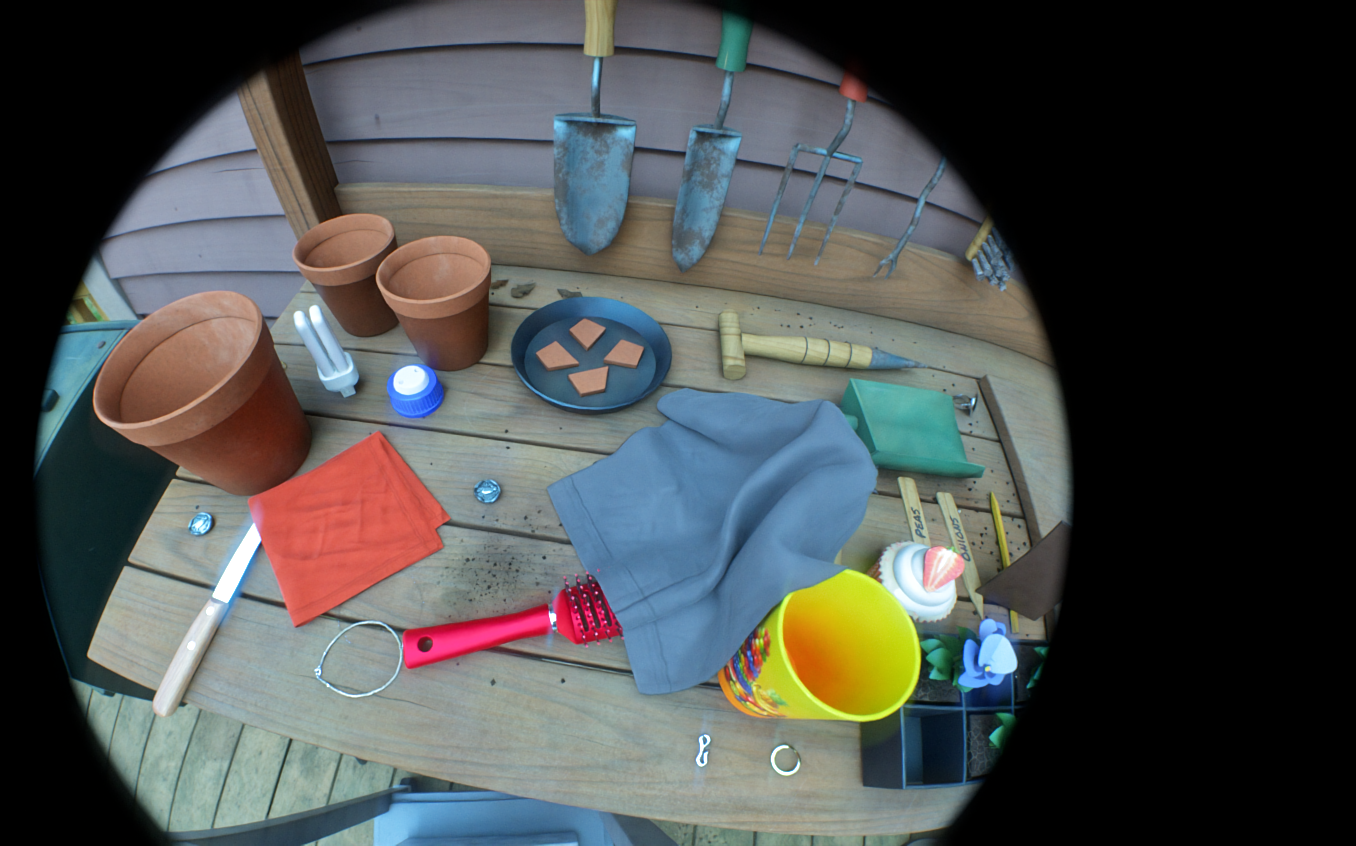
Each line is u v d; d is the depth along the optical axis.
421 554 0.376
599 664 0.337
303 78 0.399
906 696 0.204
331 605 0.353
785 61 0.355
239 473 0.369
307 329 0.383
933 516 0.392
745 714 0.315
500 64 0.417
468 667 0.334
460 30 0.381
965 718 0.259
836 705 0.254
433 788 1.020
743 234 0.482
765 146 0.438
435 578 0.369
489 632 0.331
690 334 0.509
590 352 0.489
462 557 0.378
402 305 0.394
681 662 0.310
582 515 0.393
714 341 0.504
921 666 0.278
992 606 0.347
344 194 0.513
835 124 0.402
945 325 0.515
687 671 0.302
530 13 0.362
